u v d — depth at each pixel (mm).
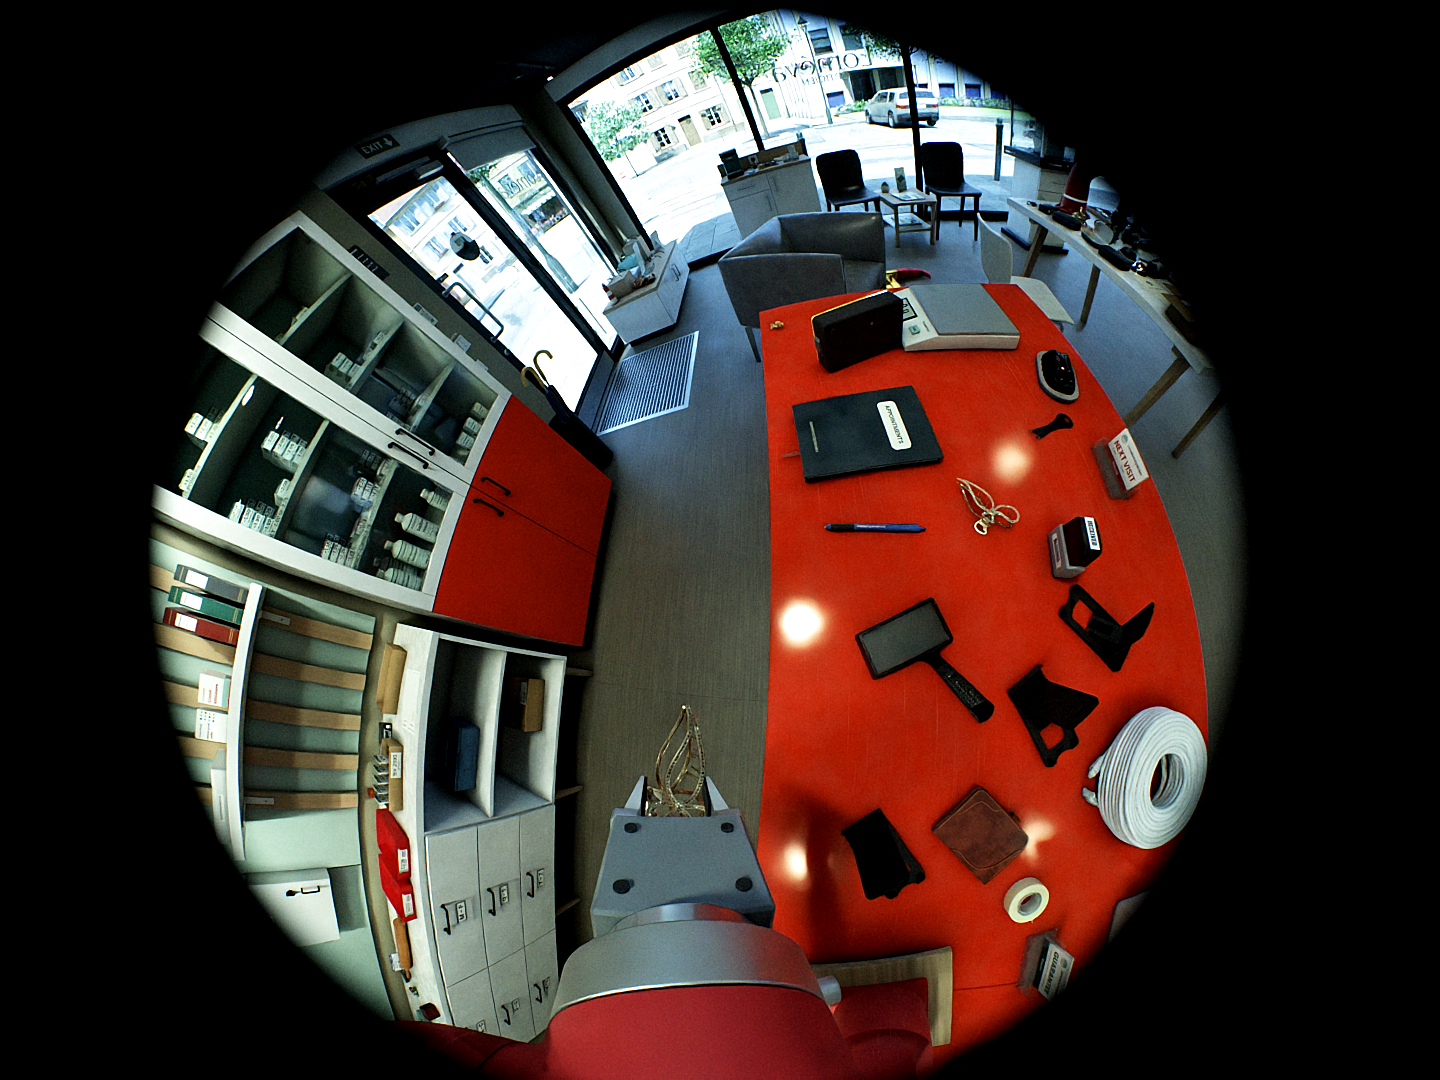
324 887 366
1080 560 228
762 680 1253
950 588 341
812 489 463
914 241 1763
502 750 1333
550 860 1015
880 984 177
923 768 288
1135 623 176
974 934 170
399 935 450
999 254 654
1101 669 216
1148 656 181
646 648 1513
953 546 353
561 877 1247
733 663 1325
